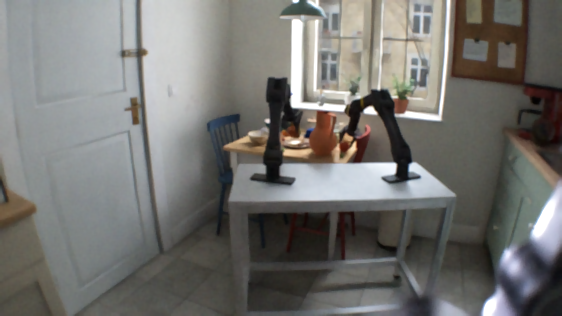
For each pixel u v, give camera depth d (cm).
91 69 149.1
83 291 154.5
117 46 162.0
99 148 160.8
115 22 157.4
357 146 186.8
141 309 161.8
